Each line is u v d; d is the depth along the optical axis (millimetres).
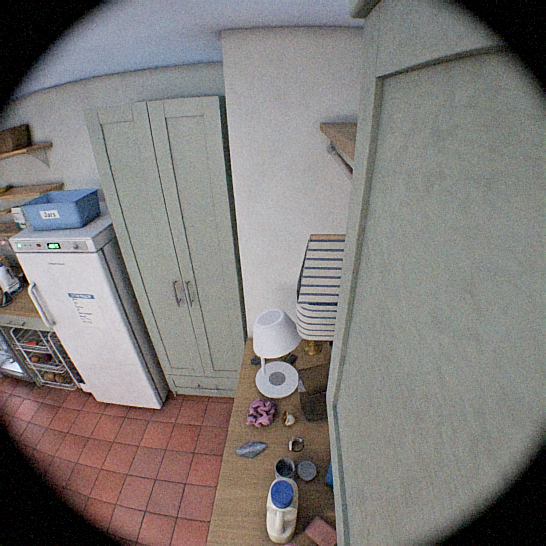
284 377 1202
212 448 1771
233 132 960
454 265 132
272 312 1062
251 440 980
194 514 1418
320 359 1307
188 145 1162
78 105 1510
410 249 186
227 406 2049
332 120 924
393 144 217
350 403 365
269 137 964
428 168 158
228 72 862
